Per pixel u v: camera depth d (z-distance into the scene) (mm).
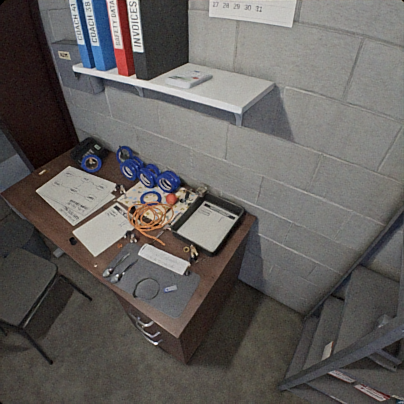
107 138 1661
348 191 932
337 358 752
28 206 1327
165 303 970
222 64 903
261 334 1565
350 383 1008
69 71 1290
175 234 1171
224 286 1383
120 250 1143
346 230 1045
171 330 899
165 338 1156
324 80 746
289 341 1531
